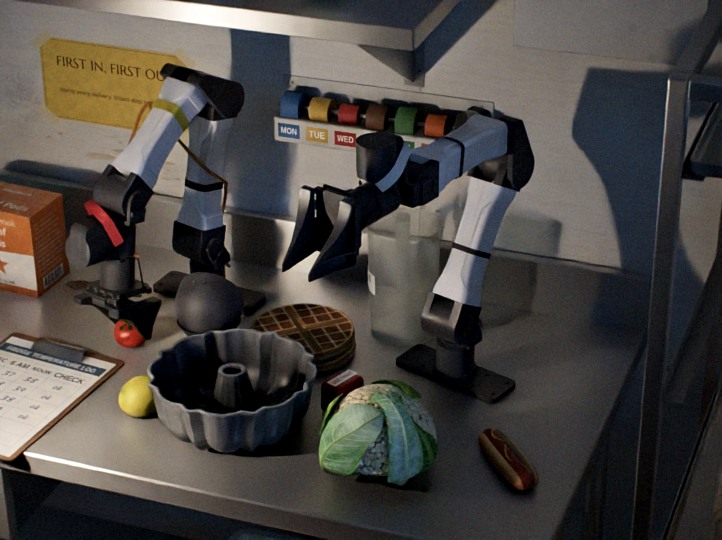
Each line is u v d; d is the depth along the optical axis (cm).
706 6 262.3
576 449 270.8
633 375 310.1
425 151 263.6
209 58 310.8
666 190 219.3
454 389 285.9
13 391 285.6
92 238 282.4
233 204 323.3
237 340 285.5
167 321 306.1
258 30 270.1
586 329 302.4
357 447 255.6
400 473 256.7
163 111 288.7
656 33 267.0
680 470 315.8
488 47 291.0
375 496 260.6
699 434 281.1
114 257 288.2
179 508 362.8
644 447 237.8
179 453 270.8
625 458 318.7
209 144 298.1
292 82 306.4
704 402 298.5
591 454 270.0
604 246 300.4
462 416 279.1
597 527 316.4
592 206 297.7
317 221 250.7
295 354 281.6
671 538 259.9
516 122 272.2
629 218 296.3
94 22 315.8
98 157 329.1
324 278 319.1
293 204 318.7
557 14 271.2
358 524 254.8
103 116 324.3
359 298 312.5
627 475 320.2
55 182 332.0
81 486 369.7
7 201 311.5
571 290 303.1
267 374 286.1
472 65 293.5
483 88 294.8
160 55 313.9
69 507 373.8
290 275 320.2
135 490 266.8
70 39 319.3
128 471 266.7
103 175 286.9
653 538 324.6
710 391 297.1
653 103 285.3
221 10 270.7
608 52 271.1
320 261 244.7
